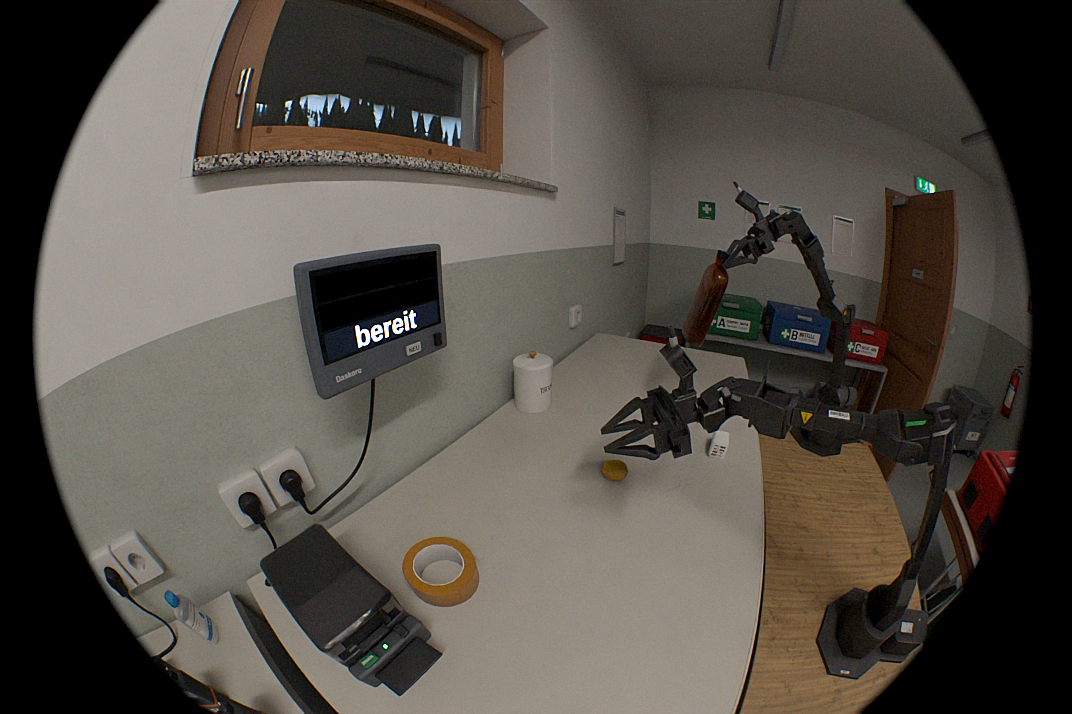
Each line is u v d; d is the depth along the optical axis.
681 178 2.292
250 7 0.177
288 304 0.384
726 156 2.023
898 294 1.290
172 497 0.189
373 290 0.420
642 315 2.707
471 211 0.707
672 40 1.322
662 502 0.537
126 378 0.145
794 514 0.465
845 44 0.532
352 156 0.400
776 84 1.416
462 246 0.705
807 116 1.474
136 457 0.144
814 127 1.476
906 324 1.167
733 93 1.770
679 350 0.387
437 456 0.688
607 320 1.773
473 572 0.363
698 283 2.483
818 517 0.428
